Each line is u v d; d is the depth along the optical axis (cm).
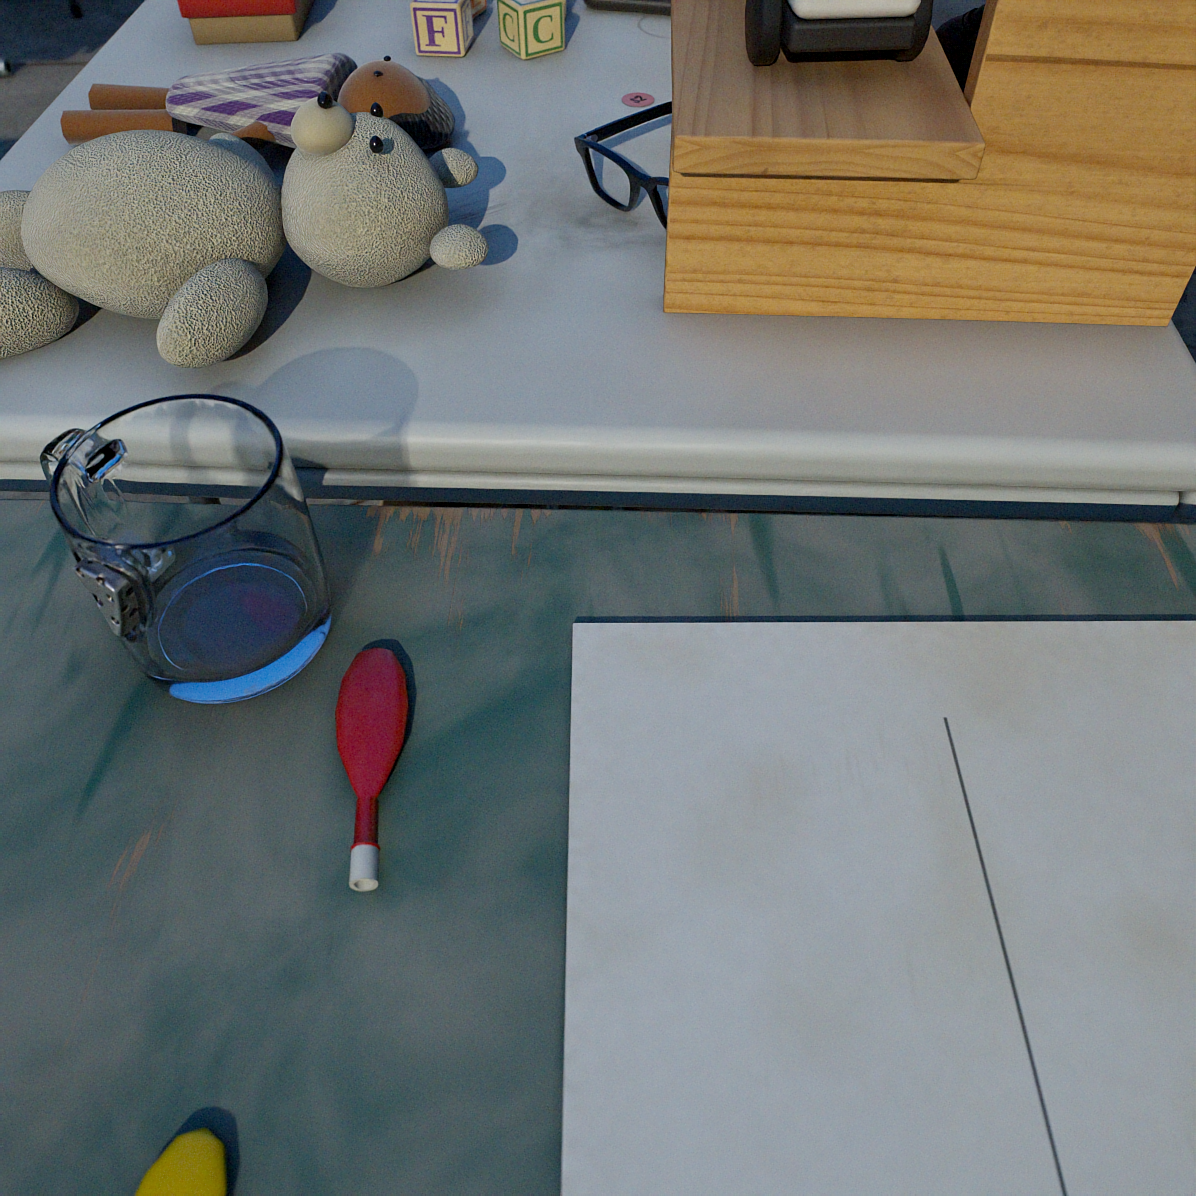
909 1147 30.9
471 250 54.4
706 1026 33.3
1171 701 41.5
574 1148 31.0
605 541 48.2
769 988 34.1
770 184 51.3
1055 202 51.2
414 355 54.9
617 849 37.5
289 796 39.5
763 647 43.5
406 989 34.6
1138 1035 32.9
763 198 51.8
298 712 42.0
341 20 85.9
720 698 41.8
